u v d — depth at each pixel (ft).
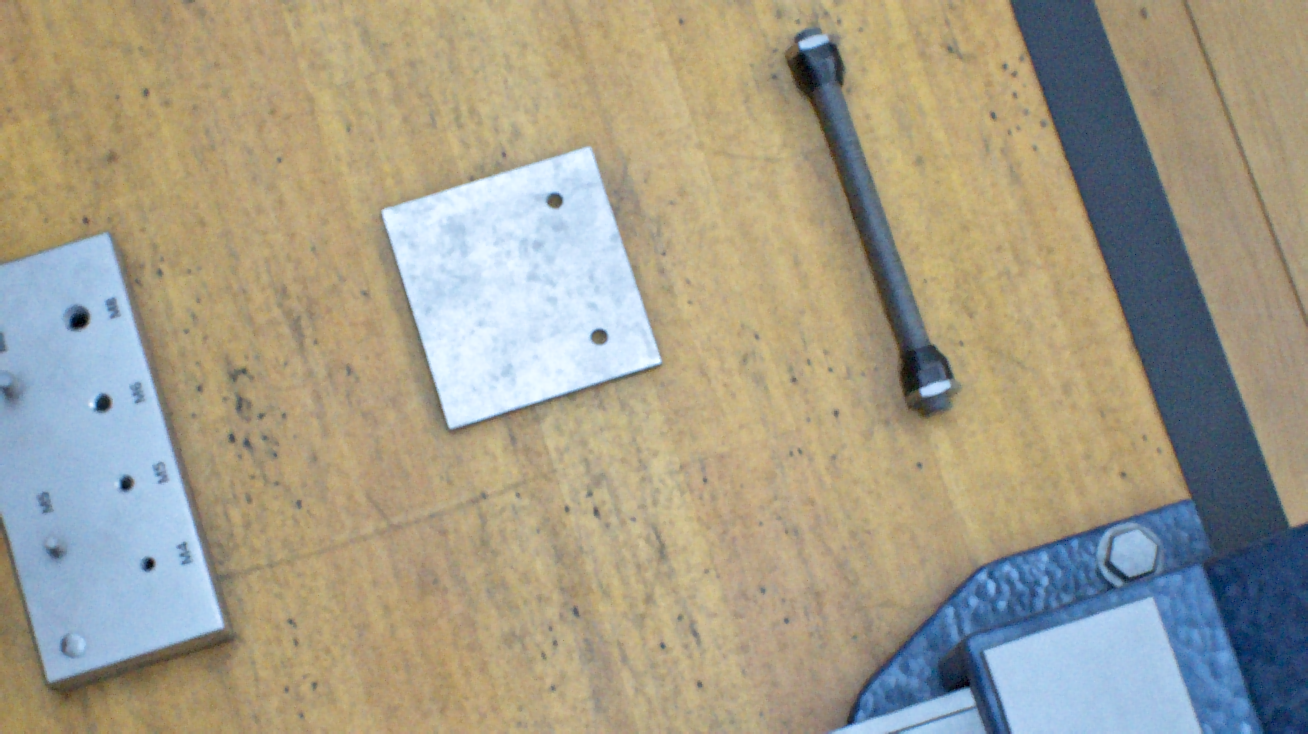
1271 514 2.989
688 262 3.049
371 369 3.024
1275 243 5.904
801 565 2.982
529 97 3.086
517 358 3.010
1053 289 3.043
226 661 2.960
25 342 2.942
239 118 3.080
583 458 3.005
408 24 3.102
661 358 3.027
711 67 3.093
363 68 3.092
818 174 3.069
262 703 2.952
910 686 2.904
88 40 3.098
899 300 2.997
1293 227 5.907
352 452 3.006
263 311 3.037
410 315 3.036
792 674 2.959
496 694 2.954
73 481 2.912
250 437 3.009
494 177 3.050
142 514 2.905
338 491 2.997
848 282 3.044
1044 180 3.068
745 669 2.960
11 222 3.056
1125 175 3.064
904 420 3.014
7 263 2.959
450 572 2.980
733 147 3.075
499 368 3.008
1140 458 3.006
